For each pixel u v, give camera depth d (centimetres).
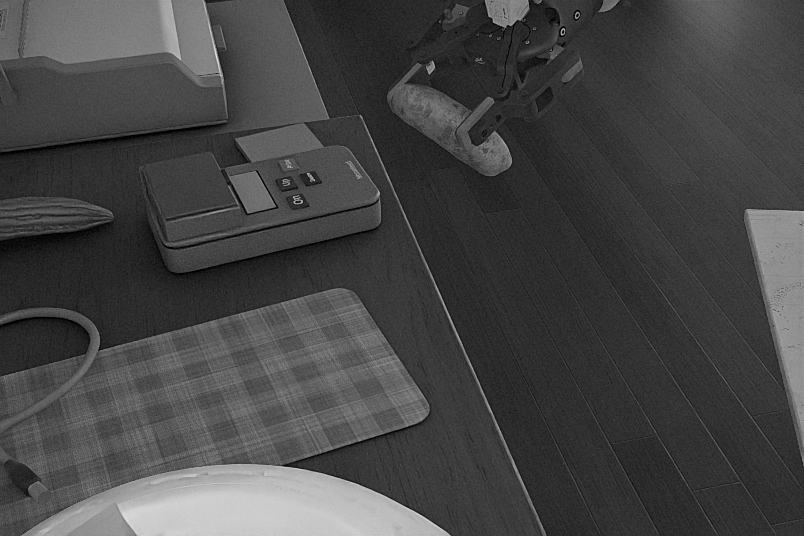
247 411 85.0
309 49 318.7
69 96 121.2
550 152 266.8
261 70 138.9
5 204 103.6
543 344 208.8
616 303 218.2
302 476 47.6
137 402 86.2
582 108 284.5
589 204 247.6
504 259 231.5
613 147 267.8
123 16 132.0
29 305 97.3
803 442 83.7
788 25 321.8
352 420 83.8
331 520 45.1
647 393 196.9
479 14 87.3
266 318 94.3
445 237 238.8
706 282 222.9
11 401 86.8
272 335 92.4
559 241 236.2
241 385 87.5
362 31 327.8
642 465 182.9
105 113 123.2
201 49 132.3
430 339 91.8
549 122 279.0
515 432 190.0
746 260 228.5
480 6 89.0
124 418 84.8
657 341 208.5
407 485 78.7
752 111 280.3
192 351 91.0
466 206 248.5
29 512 77.4
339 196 103.7
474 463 80.2
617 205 246.9
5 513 77.4
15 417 84.2
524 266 229.3
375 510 45.8
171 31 130.8
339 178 106.4
